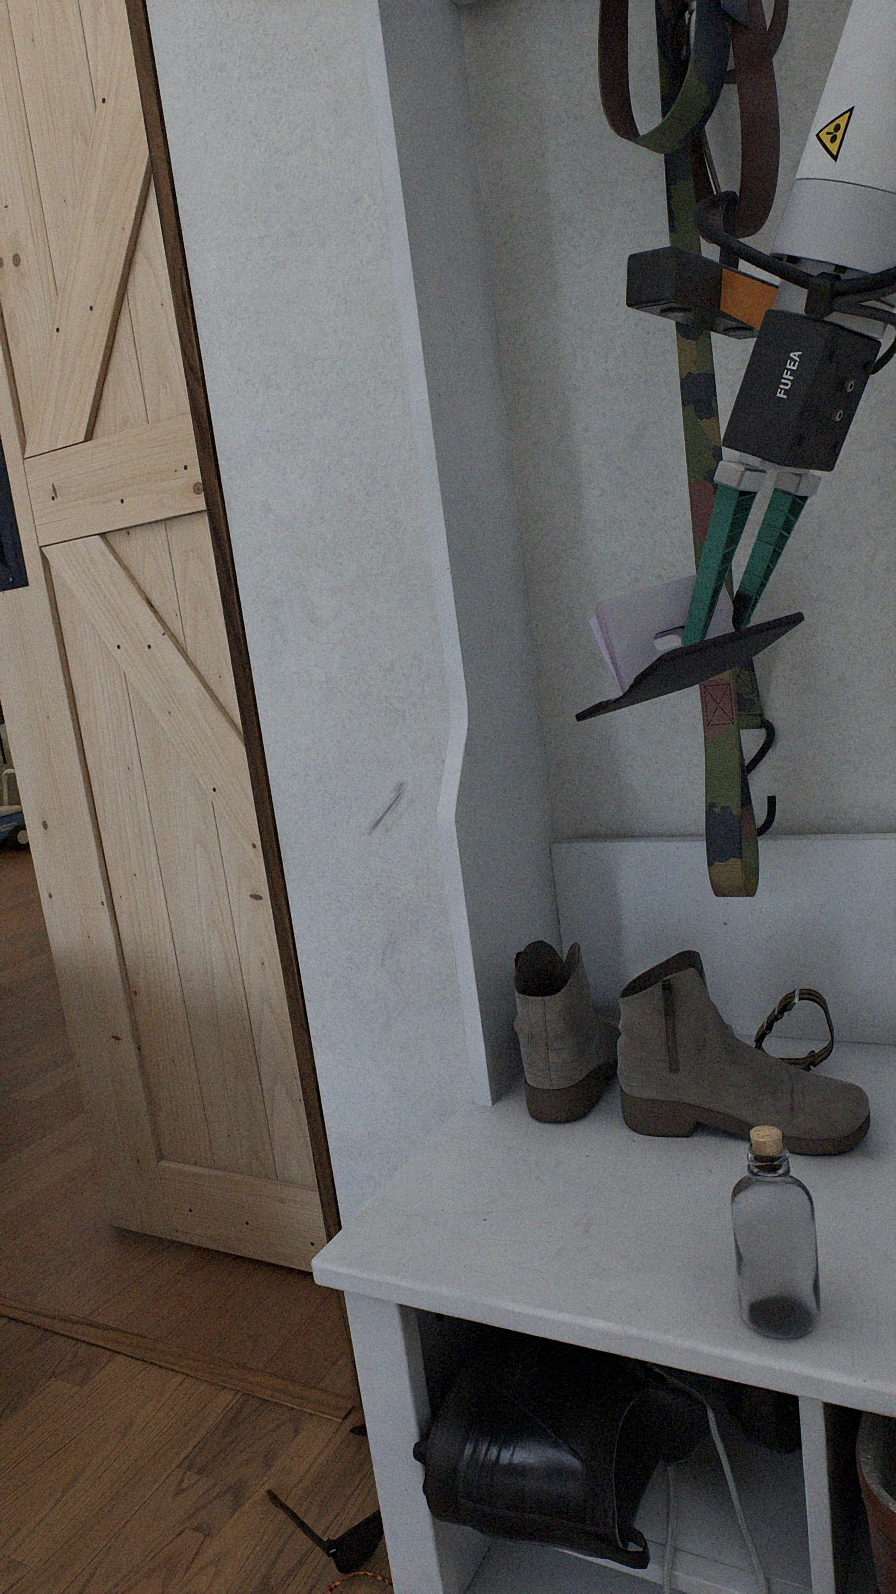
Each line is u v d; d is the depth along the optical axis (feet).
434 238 2.454
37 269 4.283
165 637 4.327
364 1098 3.573
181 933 4.699
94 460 4.303
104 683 4.596
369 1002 3.474
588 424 2.726
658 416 2.639
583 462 2.754
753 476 1.786
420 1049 3.416
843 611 2.532
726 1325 1.695
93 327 4.163
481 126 2.691
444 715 3.111
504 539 2.741
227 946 4.583
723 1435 2.144
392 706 3.189
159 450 4.135
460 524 2.522
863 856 2.543
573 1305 1.795
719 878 2.409
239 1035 4.664
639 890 2.838
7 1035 8.520
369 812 3.312
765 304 1.797
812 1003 2.679
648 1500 2.011
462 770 2.489
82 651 4.618
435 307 2.447
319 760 3.360
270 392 3.156
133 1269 4.986
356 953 3.456
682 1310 1.745
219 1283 4.788
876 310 1.660
